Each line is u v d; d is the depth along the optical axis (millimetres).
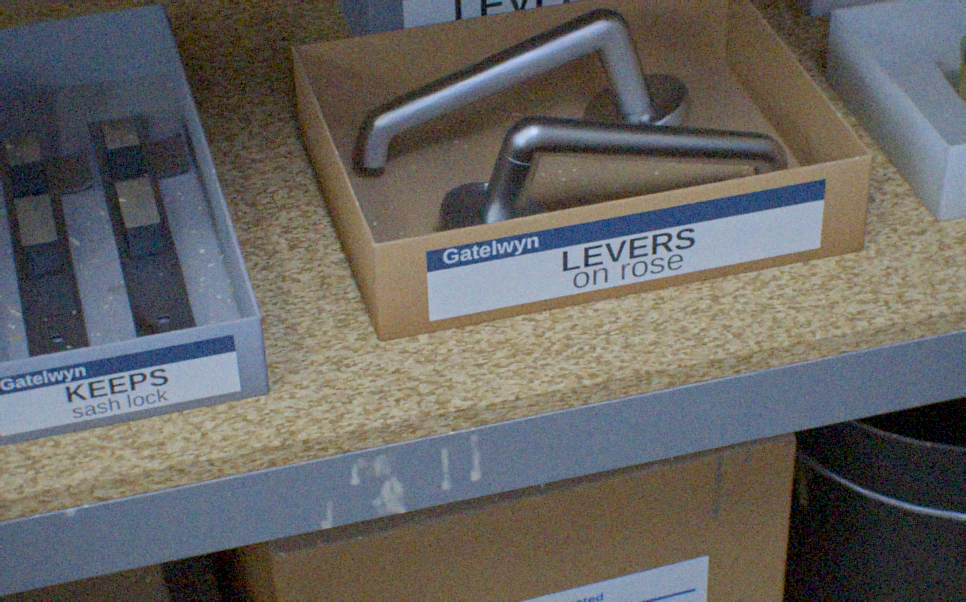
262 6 1098
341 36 1070
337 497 836
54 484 796
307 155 979
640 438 862
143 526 817
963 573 1111
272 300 888
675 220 866
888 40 1015
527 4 1026
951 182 909
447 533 955
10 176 962
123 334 868
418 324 861
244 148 986
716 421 869
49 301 882
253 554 1013
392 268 841
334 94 983
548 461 856
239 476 816
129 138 954
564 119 878
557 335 863
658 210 860
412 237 836
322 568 944
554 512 969
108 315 879
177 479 808
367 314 878
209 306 882
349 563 947
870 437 1055
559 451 854
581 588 1003
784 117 966
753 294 882
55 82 1029
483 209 896
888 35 1014
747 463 989
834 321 865
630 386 844
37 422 812
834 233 894
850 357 868
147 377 814
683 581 1023
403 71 986
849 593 1157
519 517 963
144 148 978
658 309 875
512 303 868
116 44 1026
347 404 830
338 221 916
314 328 871
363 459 828
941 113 991
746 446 985
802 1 1077
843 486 1100
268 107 1015
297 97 976
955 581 1117
